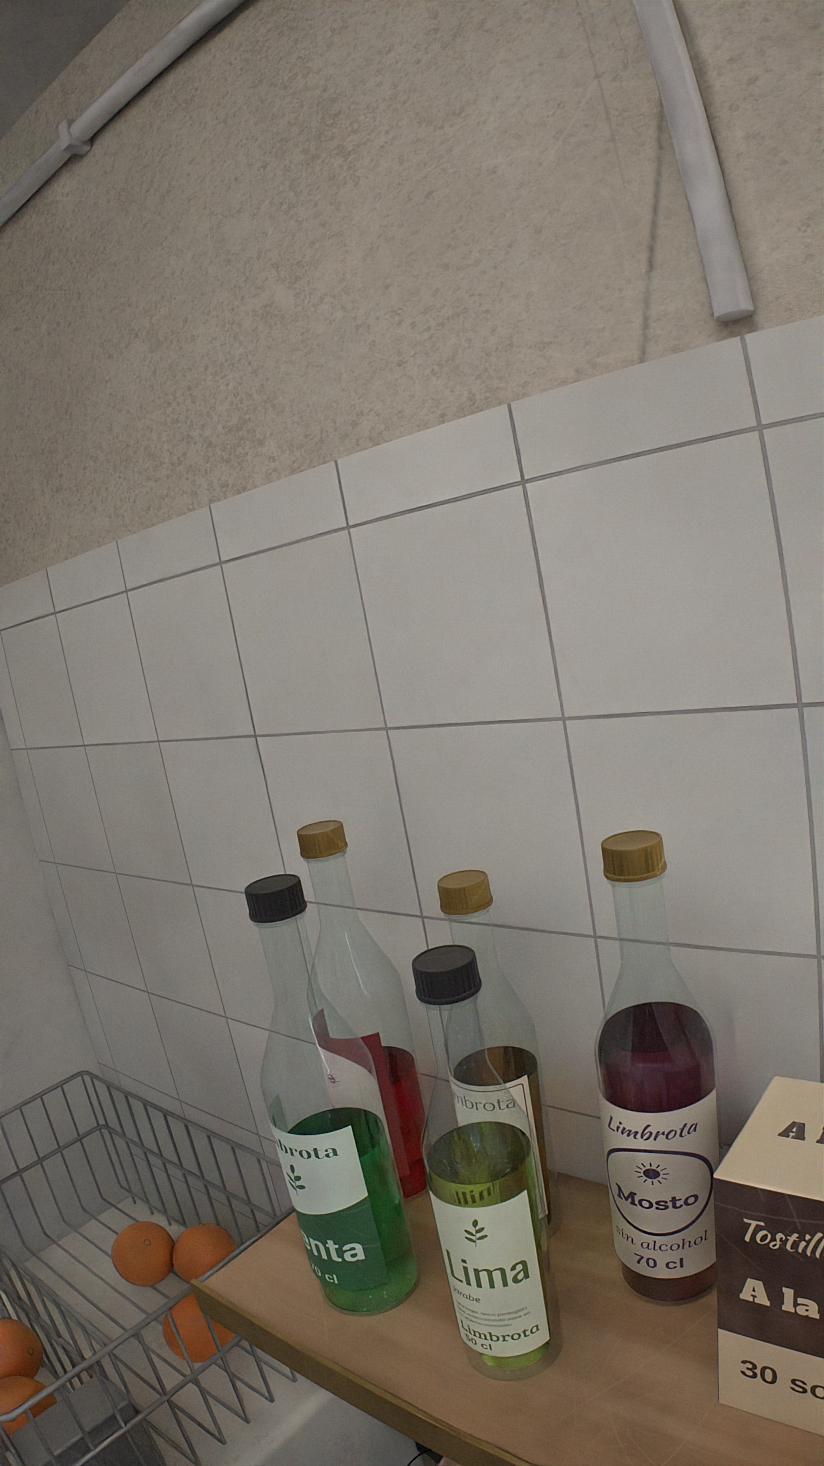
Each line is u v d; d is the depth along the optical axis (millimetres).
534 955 603
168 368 722
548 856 576
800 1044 485
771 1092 415
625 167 437
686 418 449
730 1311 372
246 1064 882
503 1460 378
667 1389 407
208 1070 937
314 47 545
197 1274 799
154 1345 773
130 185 703
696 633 476
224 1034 894
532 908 594
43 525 912
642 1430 384
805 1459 338
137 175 694
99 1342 751
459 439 545
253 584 701
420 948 674
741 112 388
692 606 473
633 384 463
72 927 1073
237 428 683
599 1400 411
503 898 609
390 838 667
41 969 1084
